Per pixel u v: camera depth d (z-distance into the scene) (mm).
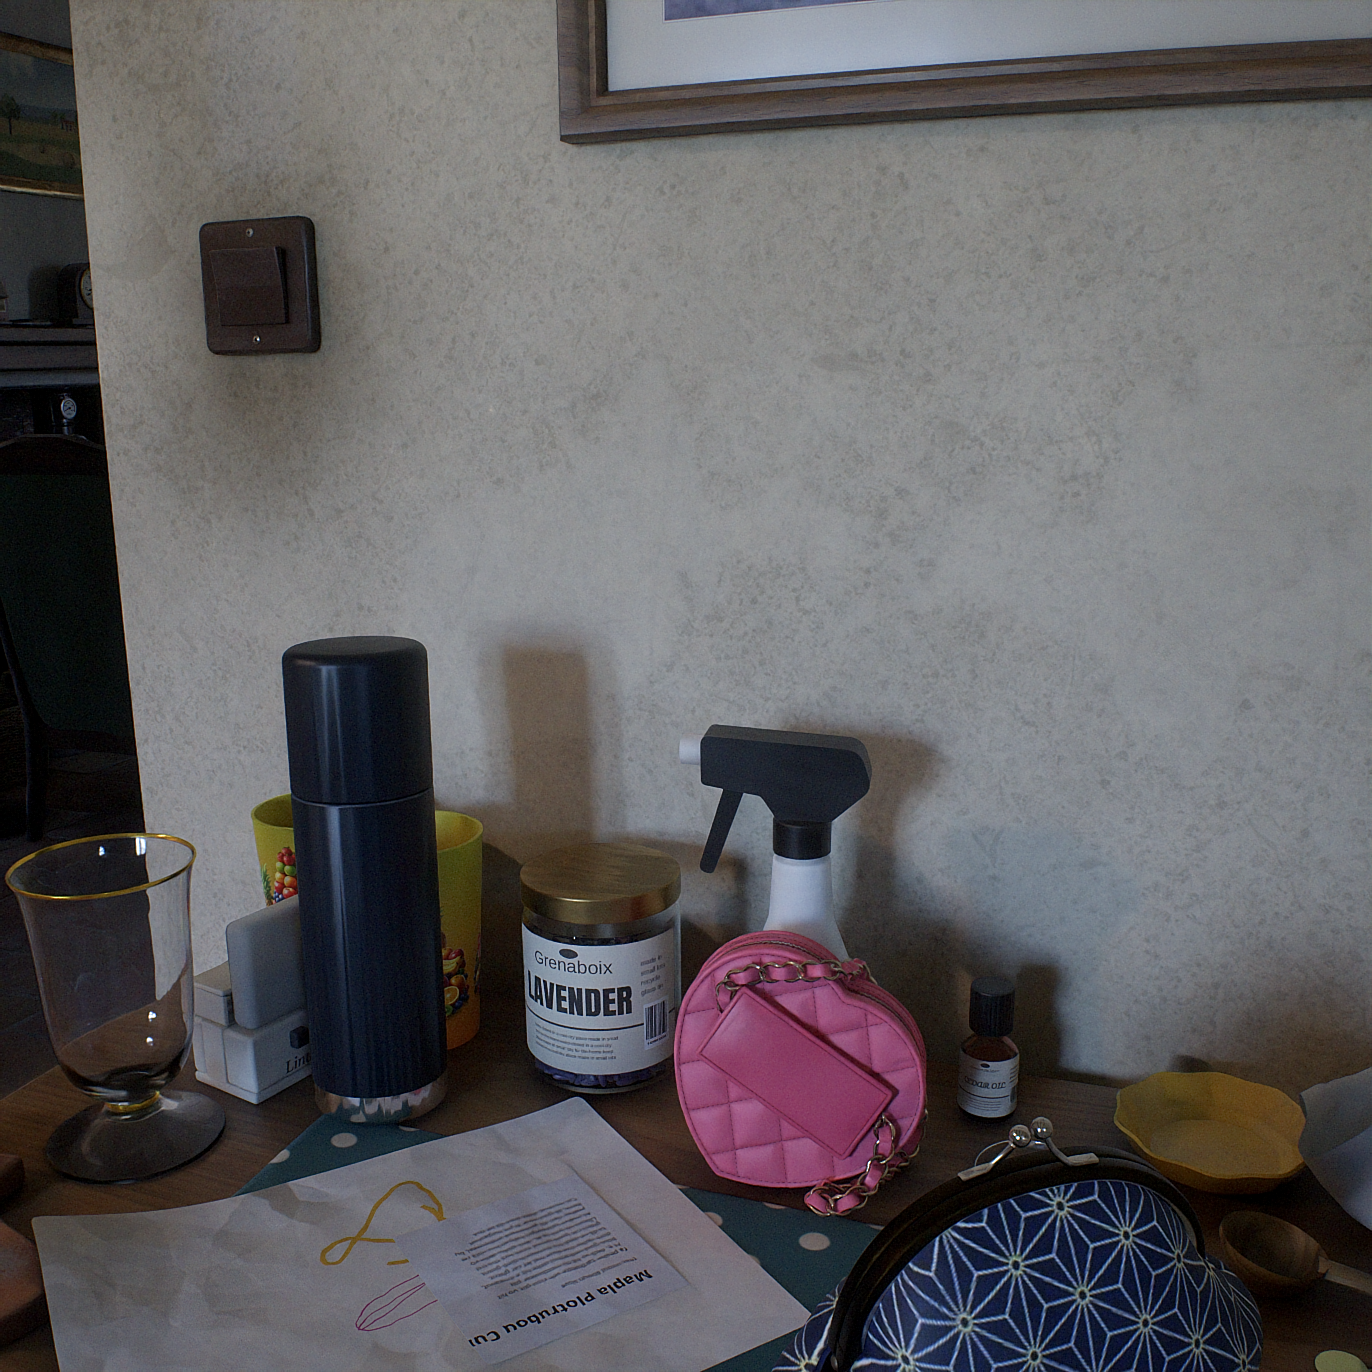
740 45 714
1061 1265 402
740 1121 650
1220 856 724
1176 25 640
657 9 725
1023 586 729
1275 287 655
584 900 718
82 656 3269
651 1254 607
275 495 883
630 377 781
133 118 860
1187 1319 409
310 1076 770
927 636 754
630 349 777
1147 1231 412
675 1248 612
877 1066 637
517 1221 630
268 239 834
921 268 712
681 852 837
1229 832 719
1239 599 692
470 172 788
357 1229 627
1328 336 651
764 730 713
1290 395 663
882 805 785
